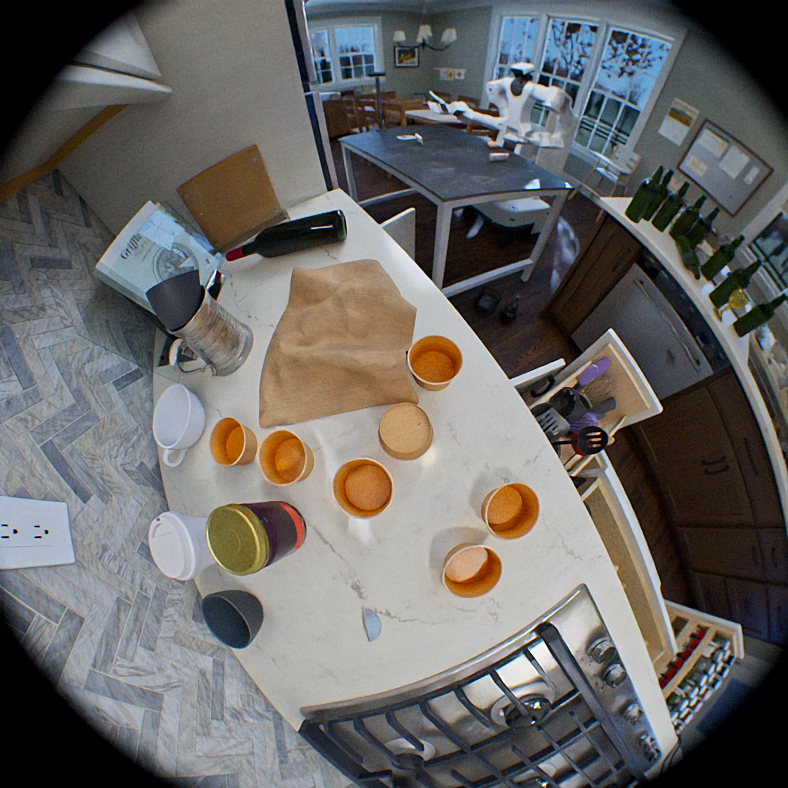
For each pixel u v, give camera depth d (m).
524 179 0.833
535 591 0.249
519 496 0.300
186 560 0.164
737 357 0.380
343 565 0.276
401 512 0.305
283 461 0.324
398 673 0.204
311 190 0.571
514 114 0.858
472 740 0.124
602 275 0.902
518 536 0.252
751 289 0.842
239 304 0.442
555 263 1.711
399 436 0.304
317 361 0.343
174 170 0.285
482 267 1.664
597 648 0.171
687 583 0.696
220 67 0.148
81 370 0.184
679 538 0.767
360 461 0.300
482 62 1.758
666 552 0.849
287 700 0.164
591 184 2.152
